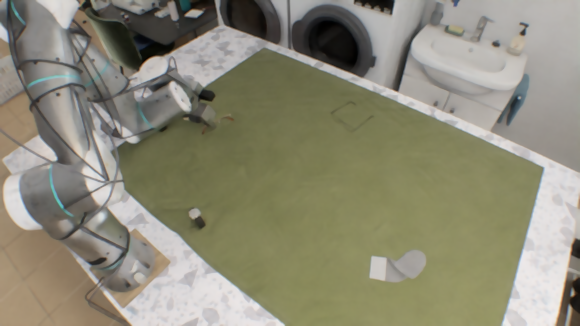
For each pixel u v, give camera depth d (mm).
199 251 912
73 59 591
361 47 1553
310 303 814
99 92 745
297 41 1784
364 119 1266
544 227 937
